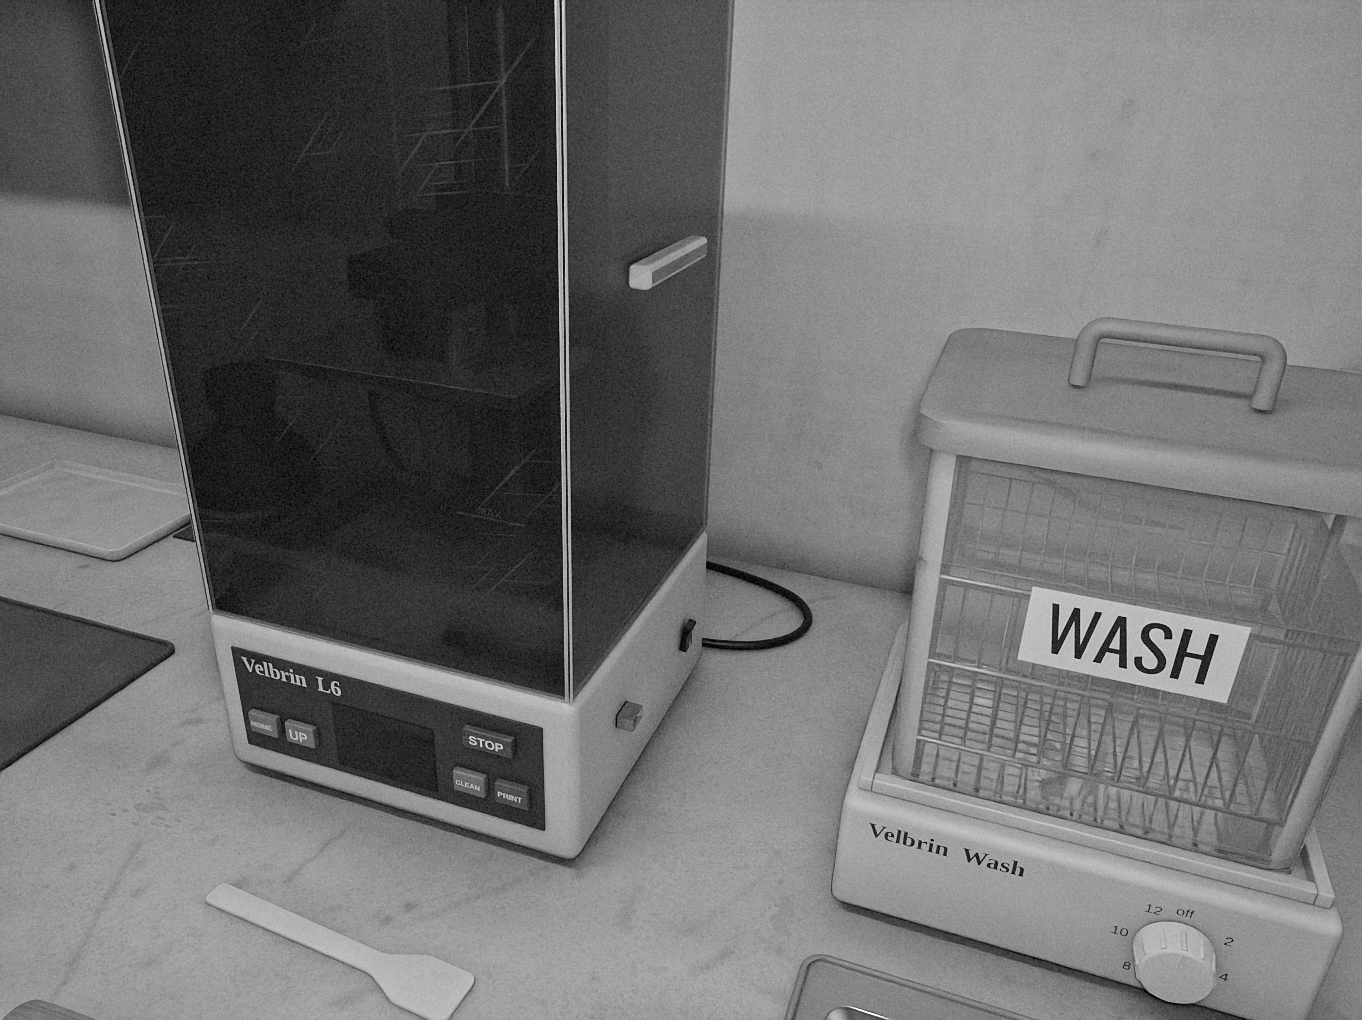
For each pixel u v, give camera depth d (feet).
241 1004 1.617
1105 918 1.629
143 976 1.657
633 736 2.060
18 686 2.331
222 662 1.972
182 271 3.337
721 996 1.662
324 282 3.165
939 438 1.456
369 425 3.327
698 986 1.678
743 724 2.310
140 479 3.306
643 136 2.648
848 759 2.213
